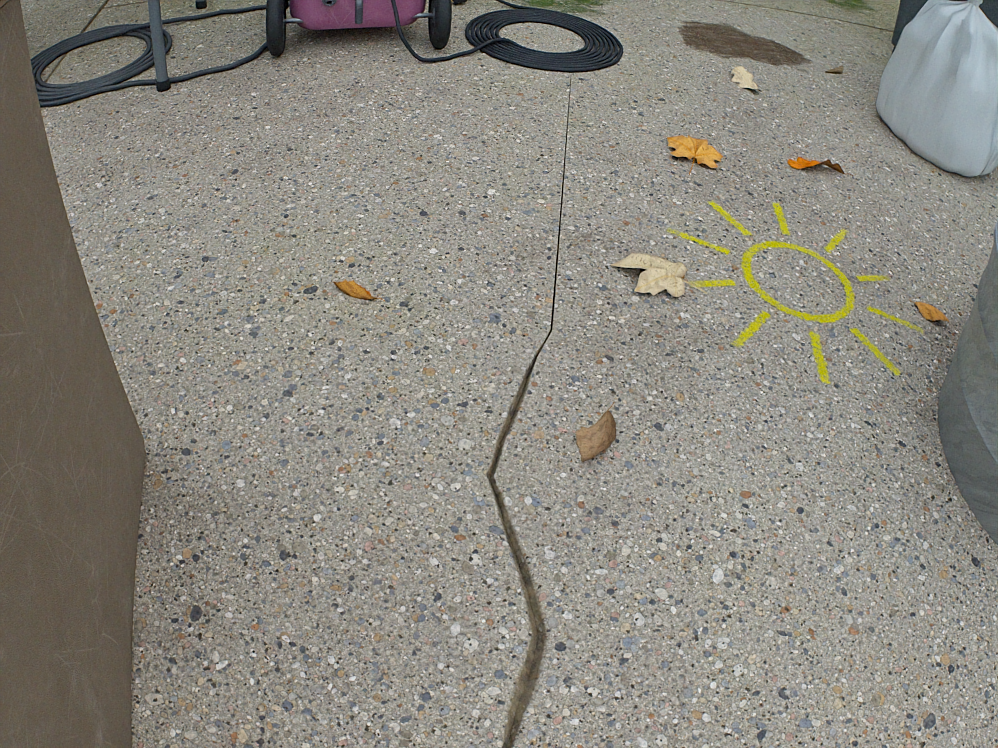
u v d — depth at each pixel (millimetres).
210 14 1592
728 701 608
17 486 387
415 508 726
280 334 871
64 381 491
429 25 1512
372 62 1437
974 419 761
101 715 451
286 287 931
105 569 532
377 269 972
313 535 690
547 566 695
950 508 783
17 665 338
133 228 990
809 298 1032
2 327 385
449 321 917
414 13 1445
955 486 808
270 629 615
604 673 622
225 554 661
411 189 1112
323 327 887
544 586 680
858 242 1161
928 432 868
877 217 1232
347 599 647
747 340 952
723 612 674
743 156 1314
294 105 1280
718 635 656
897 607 685
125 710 505
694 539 731
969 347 798
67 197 1034
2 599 339
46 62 1385
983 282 791
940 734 580
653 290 986
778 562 718
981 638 657
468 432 800
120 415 630
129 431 655
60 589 430
